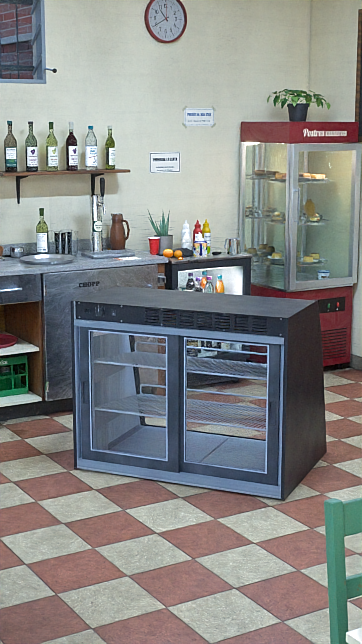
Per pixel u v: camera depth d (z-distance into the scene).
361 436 5.619
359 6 6.729
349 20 6.827
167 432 4.842
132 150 6.632
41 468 5.103
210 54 6.811
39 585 3.823
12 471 5.059
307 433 4.955
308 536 4.273
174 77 6.700
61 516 4.486
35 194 6.335
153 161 6.724
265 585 3.823
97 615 3.592
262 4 6.954
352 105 6.888
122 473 4.978
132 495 4.737
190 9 6.674
